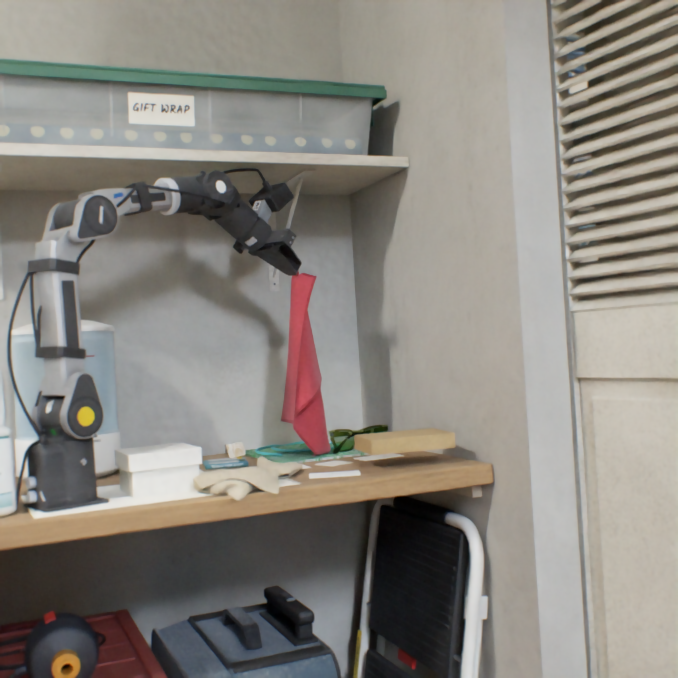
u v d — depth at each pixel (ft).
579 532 4.476
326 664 4.415
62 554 5.345
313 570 5.977
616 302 4.224
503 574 4.559
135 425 5.545
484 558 4.727
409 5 5.226
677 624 3.972
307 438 5.149
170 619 5.587
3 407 4.026
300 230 6.031
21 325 5.302
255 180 5.447
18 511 3.952
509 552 4.496
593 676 4.445
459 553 4.753
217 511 4.003
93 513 3.797
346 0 6.080
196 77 4.846
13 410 5.266
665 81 3.918
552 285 4.379
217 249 5.796
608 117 4.269
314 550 5.985
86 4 5.522
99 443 4.850
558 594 4.326
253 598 5.805
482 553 4.635
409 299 5.405
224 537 5.743
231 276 5.827
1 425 3.987
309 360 5.148
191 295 5.717
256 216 4.933
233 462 5.034
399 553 5.380
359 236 6.062
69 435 3.960
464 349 4.819
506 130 4.344
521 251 4.314
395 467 4.650
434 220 5.065
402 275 5.478
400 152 5.425
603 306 4.274
